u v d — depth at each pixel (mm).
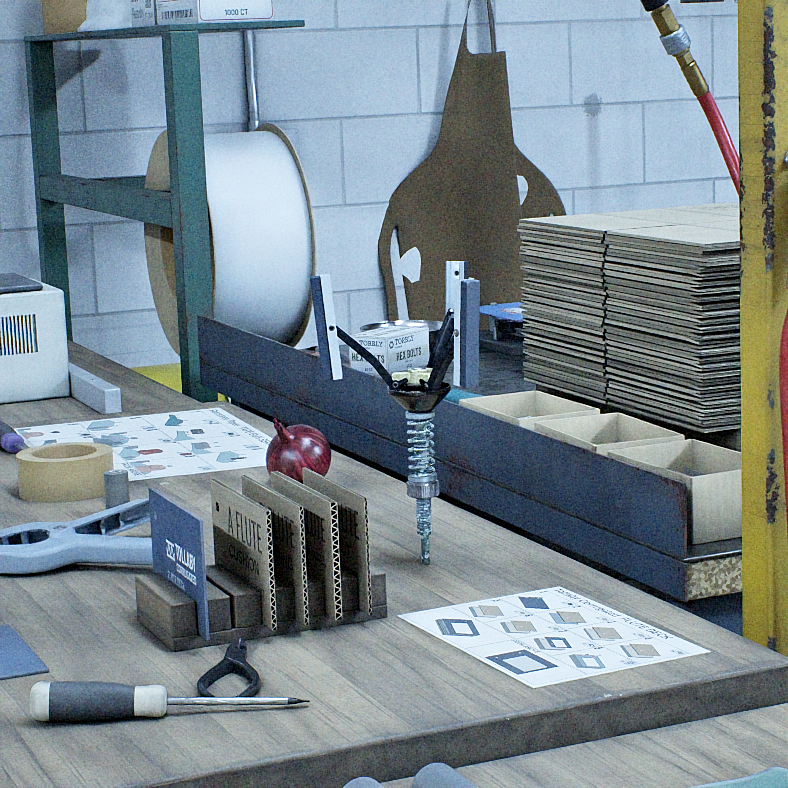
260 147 3554
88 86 4354
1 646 1716
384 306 4717
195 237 3332
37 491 2281
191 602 1690
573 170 4868
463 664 1627
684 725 1521
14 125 4301
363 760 1457
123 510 2058
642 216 2684
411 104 4669
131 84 4392
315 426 2829
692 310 2339
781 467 1806
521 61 4768
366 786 1295
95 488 2291
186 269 3334
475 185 4687
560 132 4838
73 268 4400
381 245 4687
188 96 3292
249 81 4478
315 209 4610
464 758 1491
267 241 3478
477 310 1820
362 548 1735
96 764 1430
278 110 4539
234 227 3454
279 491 1824
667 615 1742
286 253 3495
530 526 2229
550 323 2694
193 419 2758
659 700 1554
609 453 2100
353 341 1900
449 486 2422
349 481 2328
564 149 4849
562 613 1758
